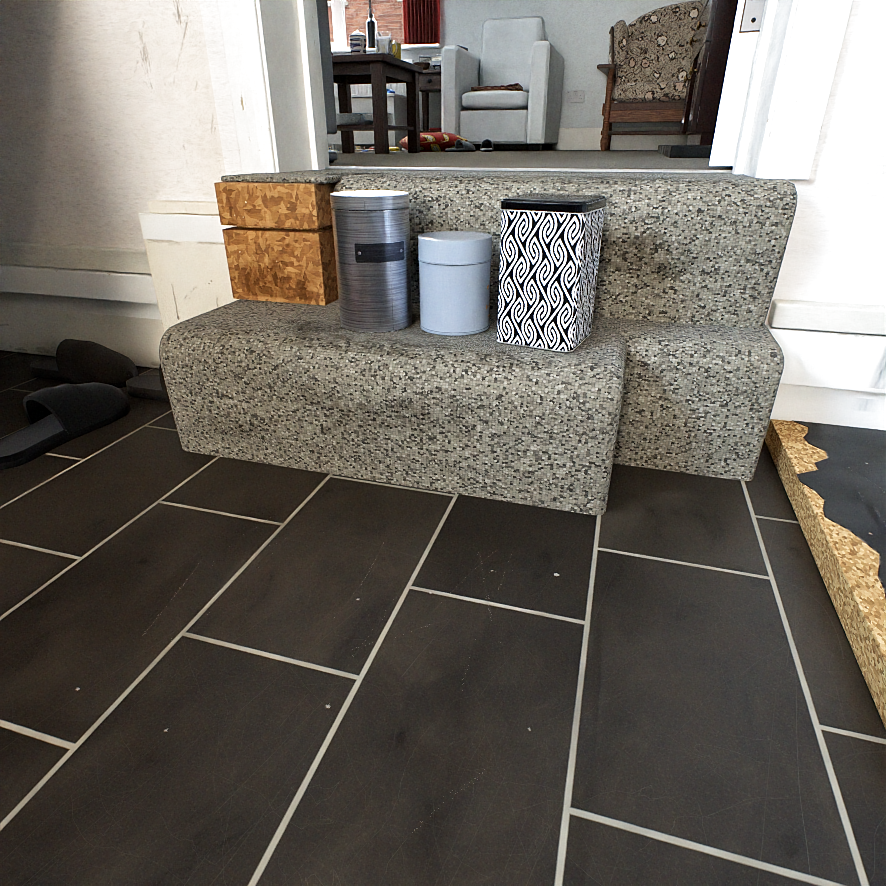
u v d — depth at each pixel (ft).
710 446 2.859
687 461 2.930
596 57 15.460
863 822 1.436
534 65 13.329
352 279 2.725
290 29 3.419
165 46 3.367
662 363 2.751
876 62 2.524
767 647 1.936
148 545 2.434
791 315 2.933
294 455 2.972
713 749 1.610
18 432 3.237
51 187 3.995
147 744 1.626
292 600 2.139
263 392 2.844
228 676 1.833
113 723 1.685
